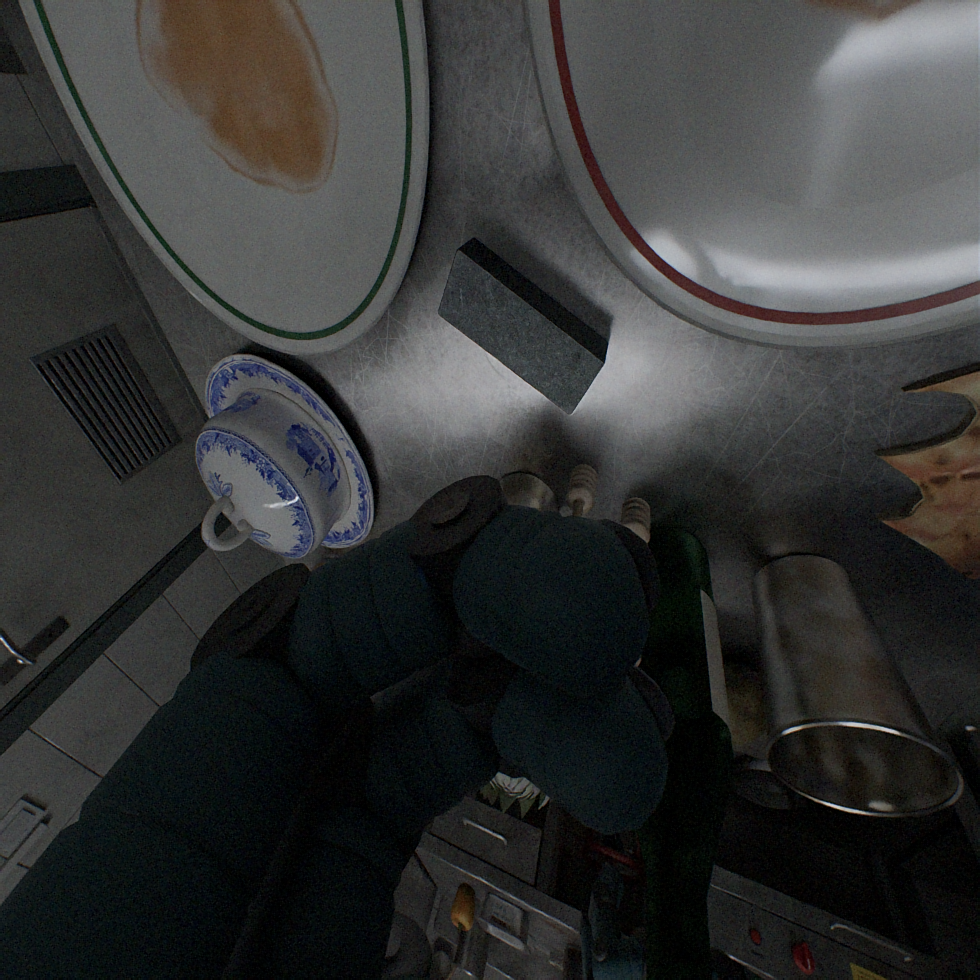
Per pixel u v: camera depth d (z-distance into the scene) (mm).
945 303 159
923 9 133
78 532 1145
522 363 230
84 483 1148
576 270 218
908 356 186
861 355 193
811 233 170
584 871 1676
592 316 228
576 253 214
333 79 207
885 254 163
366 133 214
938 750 171
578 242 210
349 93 207
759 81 155
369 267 246
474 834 1300
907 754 206
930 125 145
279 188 249
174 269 298
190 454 1426
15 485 1016
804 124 156
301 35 201
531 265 225
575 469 284
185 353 378
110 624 1229
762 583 266
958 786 179
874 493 224
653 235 184
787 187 167
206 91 234
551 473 297
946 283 158
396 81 189
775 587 254
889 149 152
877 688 190
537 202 207
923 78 140
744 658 327
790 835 1672
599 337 229
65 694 1151
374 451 355
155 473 1323
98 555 1195
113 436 1201
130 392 1232
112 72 246
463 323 230
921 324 164
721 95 160
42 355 1039
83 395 1125
